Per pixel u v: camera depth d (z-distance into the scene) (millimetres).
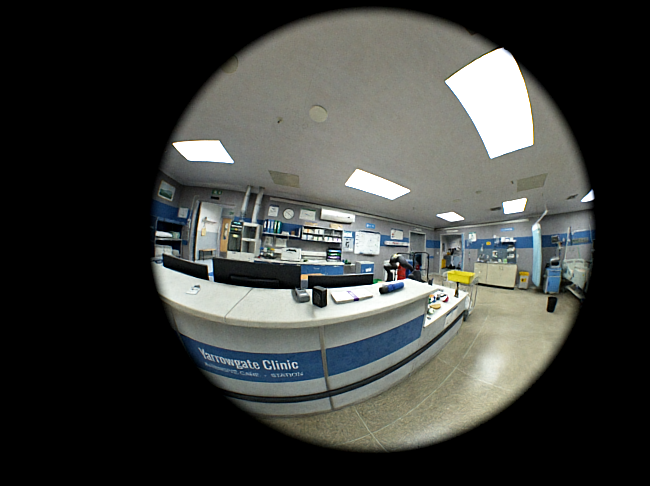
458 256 6878
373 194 2723
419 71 423
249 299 361
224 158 1021
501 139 729
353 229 3685
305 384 315
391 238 4426
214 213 3097
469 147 1019
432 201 2816
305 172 1830
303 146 1230
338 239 3115
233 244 1863
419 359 768
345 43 249
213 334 163
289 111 724
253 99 466
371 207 3703
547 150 447
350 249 3474
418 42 214
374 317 578
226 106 369
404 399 472
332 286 791
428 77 452
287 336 351
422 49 257
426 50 257
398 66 413
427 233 5679
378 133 1080
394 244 4306
